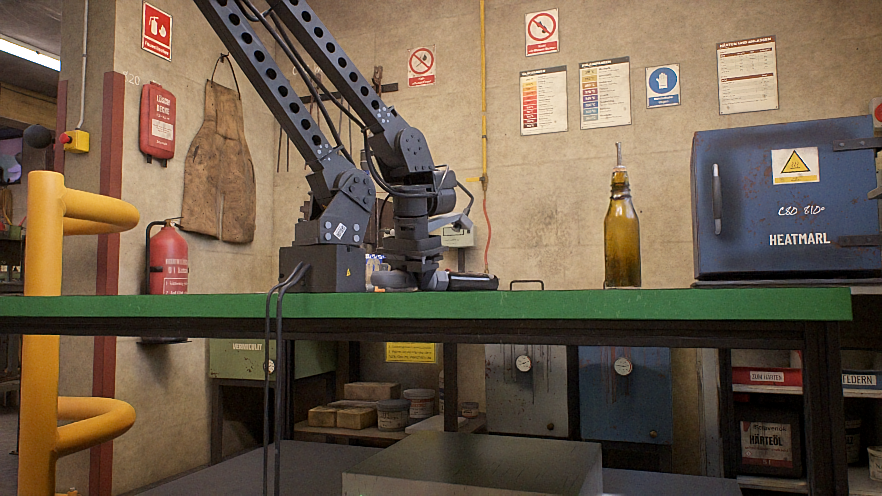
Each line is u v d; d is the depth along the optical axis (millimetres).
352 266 874
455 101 2894
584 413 2075
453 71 2908
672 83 2539
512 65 2803
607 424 2046
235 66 2992
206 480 1701
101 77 2354
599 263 2599
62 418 2067
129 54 2403
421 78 2965
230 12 795
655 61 2574
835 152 1765
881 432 1960
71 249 2348
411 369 2879
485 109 2787
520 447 1224
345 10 3154
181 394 2591
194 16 2743
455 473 1049
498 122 2808
